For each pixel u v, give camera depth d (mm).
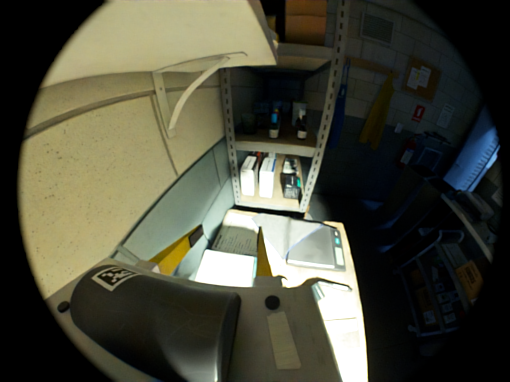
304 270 462
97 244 129
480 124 612
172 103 248
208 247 515
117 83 125
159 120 228
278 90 1294
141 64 120
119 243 169
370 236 1439
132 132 175
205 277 322
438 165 1282
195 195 400
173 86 236
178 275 326
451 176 1156
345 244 535
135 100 164
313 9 262
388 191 1781
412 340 507
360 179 1770
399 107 1072
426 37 518
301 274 451
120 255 166
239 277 328
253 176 752
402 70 833
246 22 70
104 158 137
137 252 202
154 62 130
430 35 483
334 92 379
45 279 51
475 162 889
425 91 846
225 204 666
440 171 1318
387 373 402
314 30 303
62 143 78
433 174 1059
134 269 56
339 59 310
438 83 725
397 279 988
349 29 763
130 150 178
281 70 746
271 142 554
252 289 53
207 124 408
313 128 1486
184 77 258
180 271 336
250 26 77
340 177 1822
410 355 436
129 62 99
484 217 375
